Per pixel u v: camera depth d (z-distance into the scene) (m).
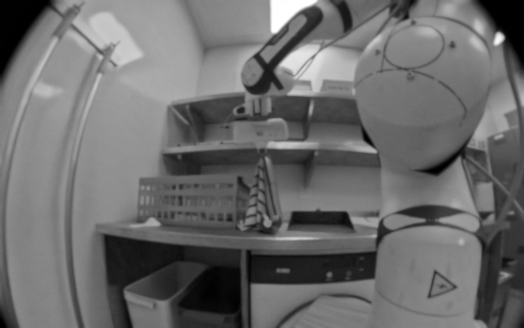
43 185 0.269
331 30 0.242
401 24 0.060
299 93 0.824
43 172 0.267
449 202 0.107
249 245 0.407
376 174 1.065
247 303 0.457
